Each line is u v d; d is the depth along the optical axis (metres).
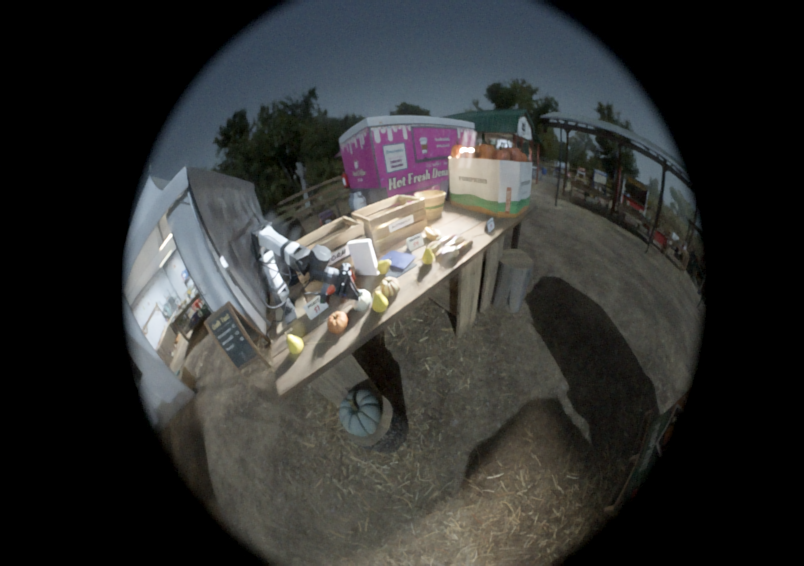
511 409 1.043
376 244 1.082
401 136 2.976
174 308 2.143
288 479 0.682
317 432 1.055
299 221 6.818
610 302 1.427
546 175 10.404
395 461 0.903
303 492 0.629
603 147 7.708
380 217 1.020
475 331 1.639
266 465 0.712
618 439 0.402
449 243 1.005
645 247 2.113
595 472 0.349
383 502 0.665
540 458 0.692
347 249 0.961
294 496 0.576
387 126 2.692
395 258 1.011
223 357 1.606
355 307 0.729
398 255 1.031
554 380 1.091
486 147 1.164
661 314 0.791
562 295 1.735
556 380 1.084
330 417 1.163
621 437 0.390
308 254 0.532
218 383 1.251
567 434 0.729
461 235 1.154
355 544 0.357
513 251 1.626
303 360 0.588
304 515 0.463
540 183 7.227
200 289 1.013
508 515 0.449
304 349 0.628
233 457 0.609
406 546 0.381
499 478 0.691
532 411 0.978
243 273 1.878
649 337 0.780
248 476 0.536
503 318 1.688
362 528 0.484
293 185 11.540
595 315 1.389
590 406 0.785
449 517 0.547
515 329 1.562
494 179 1.175
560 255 2.334
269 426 1.019
